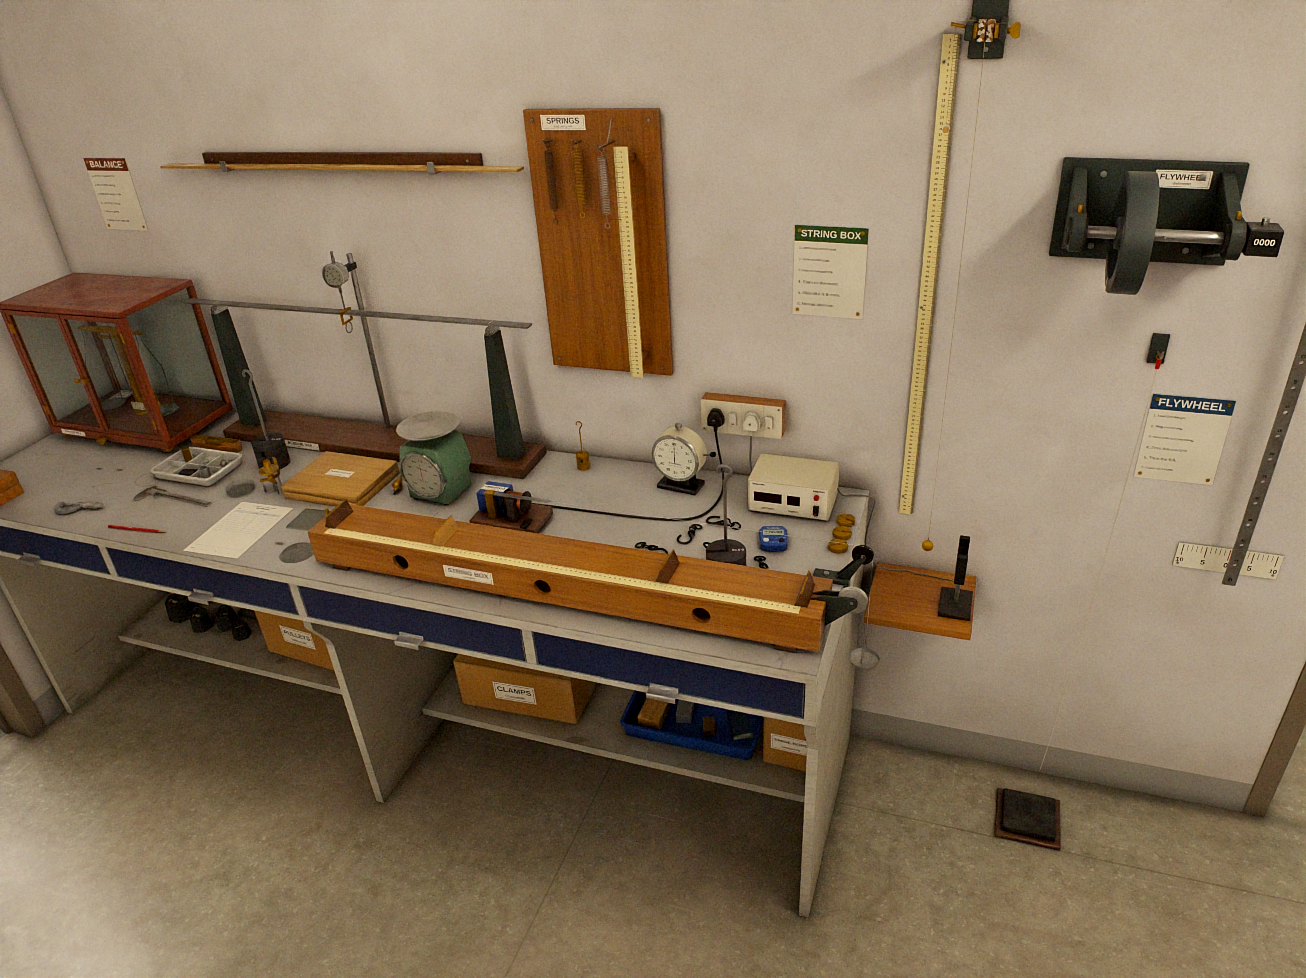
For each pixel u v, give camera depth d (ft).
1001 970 6.366
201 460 7.921
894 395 6.515
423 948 6.768
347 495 7.062
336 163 6.998
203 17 6.780
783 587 5.504
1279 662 6.565
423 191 6.927
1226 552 6.271
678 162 6.172
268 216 7.523
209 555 6.673
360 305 7.477
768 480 6.564
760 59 5.667
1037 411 6.227
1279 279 5.325
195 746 8.647
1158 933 6.513
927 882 6.998
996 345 6.091
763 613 5.353
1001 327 6.020
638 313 6.567
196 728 8.851
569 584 5.752
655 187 6.260
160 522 7.107
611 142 6.147
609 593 5.678
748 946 6.643
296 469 7.712
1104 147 5.286
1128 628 6.837
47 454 8.234
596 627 5.737
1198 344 5.662
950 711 7.807
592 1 5.817
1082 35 5.040
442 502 7.051
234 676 9.470
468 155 6.603
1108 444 6.178
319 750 8.525
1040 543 6.724
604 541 6.540
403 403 8.073
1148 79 5.041
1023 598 7.008
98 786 8.275
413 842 7.588
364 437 7.940
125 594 9.557
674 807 7.751
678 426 6.829
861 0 5.317
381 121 6.742
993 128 5.432
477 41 6.197
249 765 8.408
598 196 6.430
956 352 6.206
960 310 6.053
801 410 6.820
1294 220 5.146
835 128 5.730
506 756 8.343
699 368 6.923
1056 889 6.872
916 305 6.134
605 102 6.125
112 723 8.966
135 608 9.701
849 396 6.634
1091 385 6.015
